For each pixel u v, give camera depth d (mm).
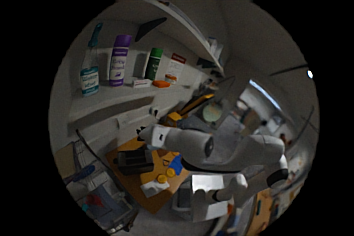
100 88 197
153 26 161
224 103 2466
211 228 468
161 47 388
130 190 366
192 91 1258
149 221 459
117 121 456
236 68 1840
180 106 1248
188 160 288
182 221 595
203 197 495
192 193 515
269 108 3741
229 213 639
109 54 187
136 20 125
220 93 2424
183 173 651
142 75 440
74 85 100
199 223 582
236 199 267
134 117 606
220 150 2204
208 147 210
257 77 1565
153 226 399
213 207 418
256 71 1510
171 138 248
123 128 527
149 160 478
